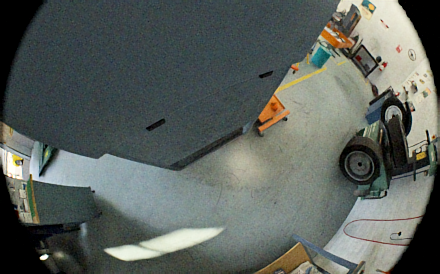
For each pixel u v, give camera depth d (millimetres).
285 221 928
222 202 996
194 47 129
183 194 1003
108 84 98
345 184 1035
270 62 244
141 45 89
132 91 131
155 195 977
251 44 168
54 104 50
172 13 77
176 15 81
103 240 673
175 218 918
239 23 121
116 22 53
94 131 131
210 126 470
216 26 114
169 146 421
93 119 115
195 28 105
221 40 138
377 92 1868
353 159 892
